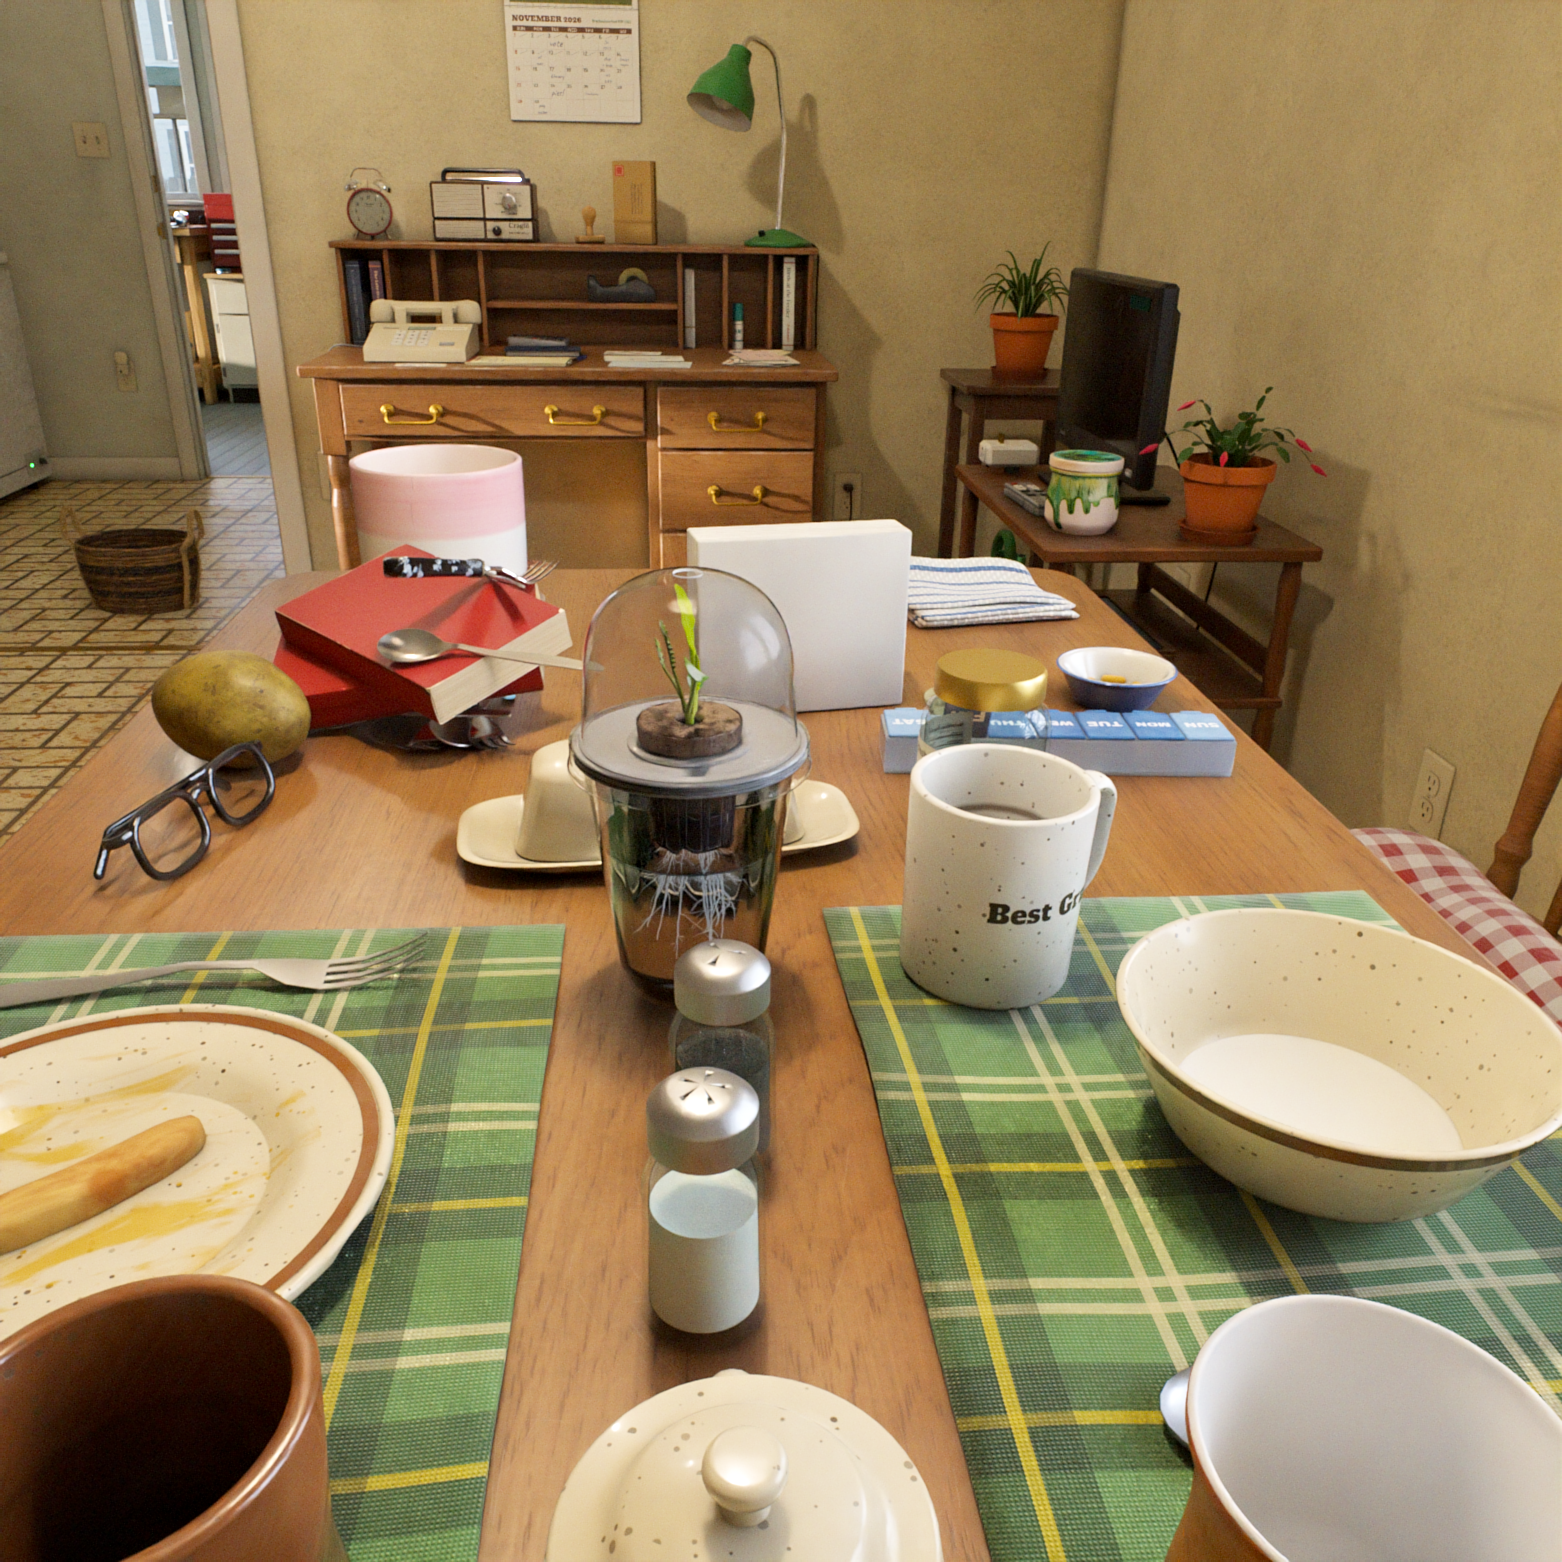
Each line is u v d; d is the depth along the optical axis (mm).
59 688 3049
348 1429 375
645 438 2691
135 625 3494
